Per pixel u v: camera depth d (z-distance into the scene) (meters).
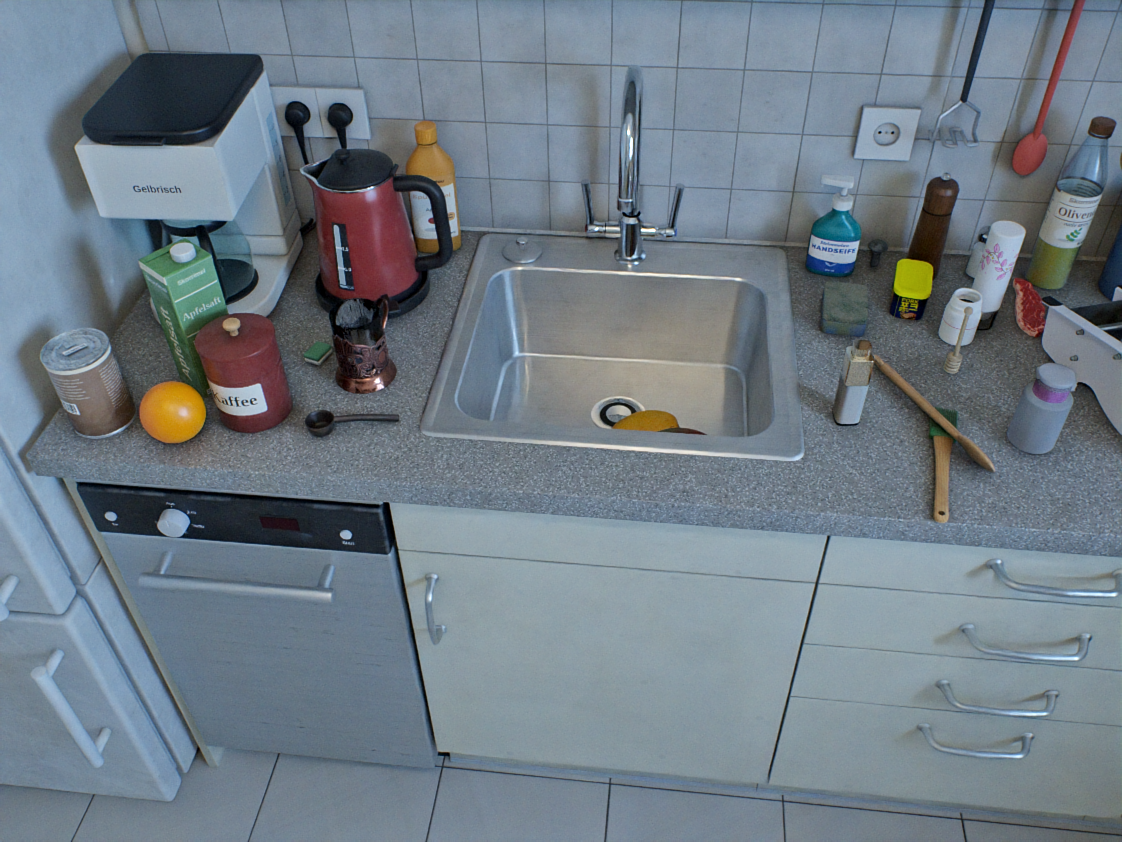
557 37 1.498
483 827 1.892
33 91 1.343
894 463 1.308
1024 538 1.234
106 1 1.498
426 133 1.550
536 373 1.719
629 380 1.702
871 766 1.706
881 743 1.654
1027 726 1.573
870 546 1.334
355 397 1.422
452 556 1.451
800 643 1.529
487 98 1.577
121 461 1.334
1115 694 1.491
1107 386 1.351
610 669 1.599
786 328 1.517
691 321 1.678
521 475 1.303
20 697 1.679
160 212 1.391
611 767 1.809
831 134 1.552
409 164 1.587
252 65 1.457
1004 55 1.441
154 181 1.358
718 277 1.623
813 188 1.617
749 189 1.631
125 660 1.685
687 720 1.674
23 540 1.388
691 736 1.707
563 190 1.672
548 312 1.700
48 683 1.526
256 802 1.936
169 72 1.443
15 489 1.360
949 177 1.500
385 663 1.641
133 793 1.881
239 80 1.419
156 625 1.643
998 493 1.266
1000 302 1.483
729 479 1.292
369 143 1.654
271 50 1.564
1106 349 1.341
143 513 1.440
